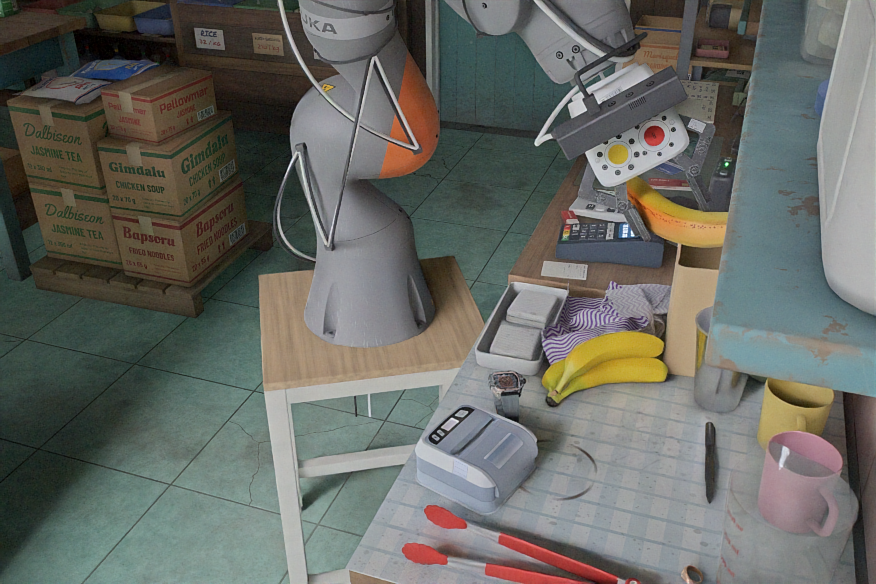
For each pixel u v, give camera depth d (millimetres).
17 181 3060
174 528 1992
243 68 3966
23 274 2980
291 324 1575
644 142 882
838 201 328
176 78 2633
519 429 1026
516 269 1475
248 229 3036
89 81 2685
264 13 3795
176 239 2676
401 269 1495
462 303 1636
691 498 1003
